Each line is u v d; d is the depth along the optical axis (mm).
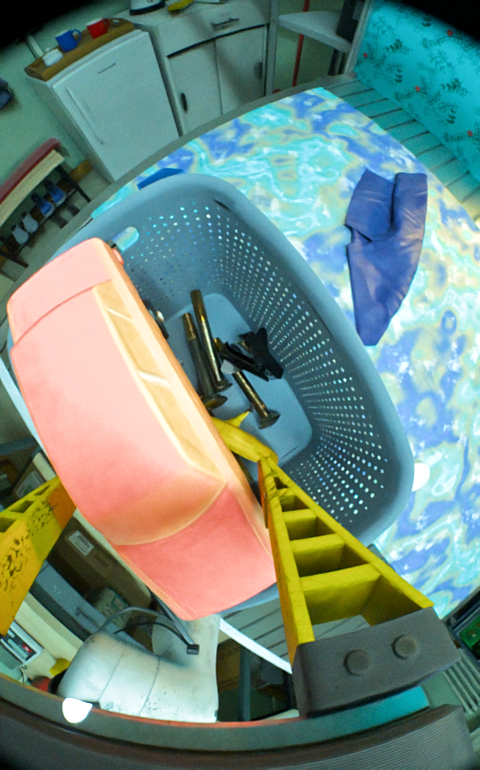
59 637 483
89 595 1168
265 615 458
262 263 226
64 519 84
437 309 399
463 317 398
